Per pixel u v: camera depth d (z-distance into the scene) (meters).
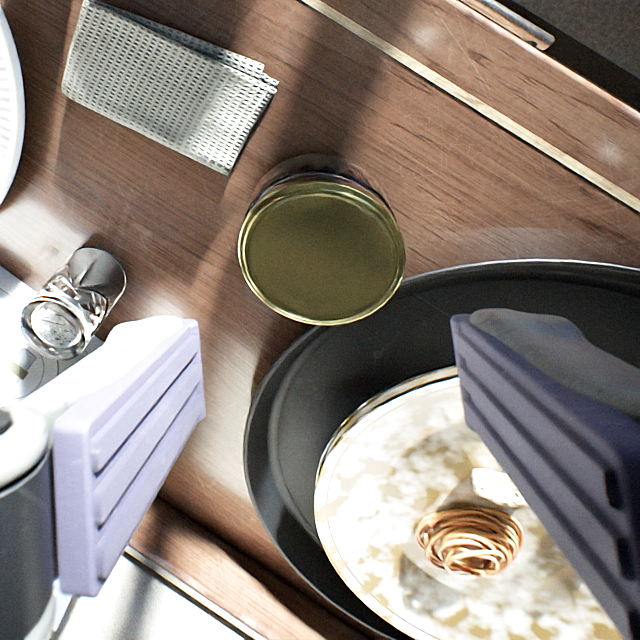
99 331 0.364
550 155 0.250
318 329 0.296
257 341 0.332
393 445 0.303
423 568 0.333
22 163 0.333
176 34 0.269
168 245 0.325
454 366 0.273
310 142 0.279
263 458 0.351
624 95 0.977
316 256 0.239
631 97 0.975
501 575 0.319
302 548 0.366
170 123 0.282
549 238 0.264
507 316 0.057
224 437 0.367
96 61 0.281
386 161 0.272
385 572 0.335
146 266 0.335
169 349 0.062
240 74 0.263
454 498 0.308
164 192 0.313
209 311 0.334
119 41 0.274
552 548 0.303
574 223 0.258
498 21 0.336
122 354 0.057
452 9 0.240
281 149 0.285
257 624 0.362
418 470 0.308
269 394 0.329
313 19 0.258
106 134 0.310
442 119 0.258
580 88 0.238
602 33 0.954
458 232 0.275
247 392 0.348
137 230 0.327
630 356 0.269
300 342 0.296
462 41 0.244
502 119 0.250
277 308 0.253
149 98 0.282
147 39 0.270
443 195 0.270
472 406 0.059
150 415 0.054
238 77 0.264
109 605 0.343
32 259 0.358
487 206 0.266
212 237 0.315
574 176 0.251
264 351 0.333
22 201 0.343
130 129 0.305
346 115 0.269
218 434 0.368
